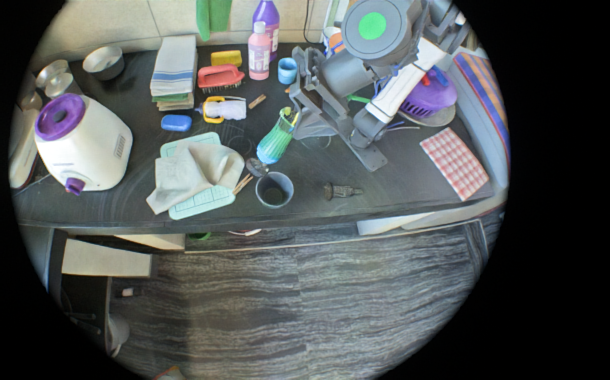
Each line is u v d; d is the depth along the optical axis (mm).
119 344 849
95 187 540
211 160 613
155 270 1172
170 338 1035
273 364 987
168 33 817
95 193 573
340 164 625
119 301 1109
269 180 559
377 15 168
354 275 1201
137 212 551
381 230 1177
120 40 813
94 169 496
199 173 567
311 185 593
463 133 689
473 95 716
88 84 782
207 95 748
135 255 996
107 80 790
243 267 1223
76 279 797
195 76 786
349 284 1178
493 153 647
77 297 761
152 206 552
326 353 1010
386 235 1261
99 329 675
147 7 714
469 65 718
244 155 636
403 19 157
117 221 538
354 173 612
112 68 745
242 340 1044
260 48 670
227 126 685
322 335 1055
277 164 623
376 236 1260
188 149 616
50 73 774
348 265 1228
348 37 188
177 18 767
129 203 562
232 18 789
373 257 1247
